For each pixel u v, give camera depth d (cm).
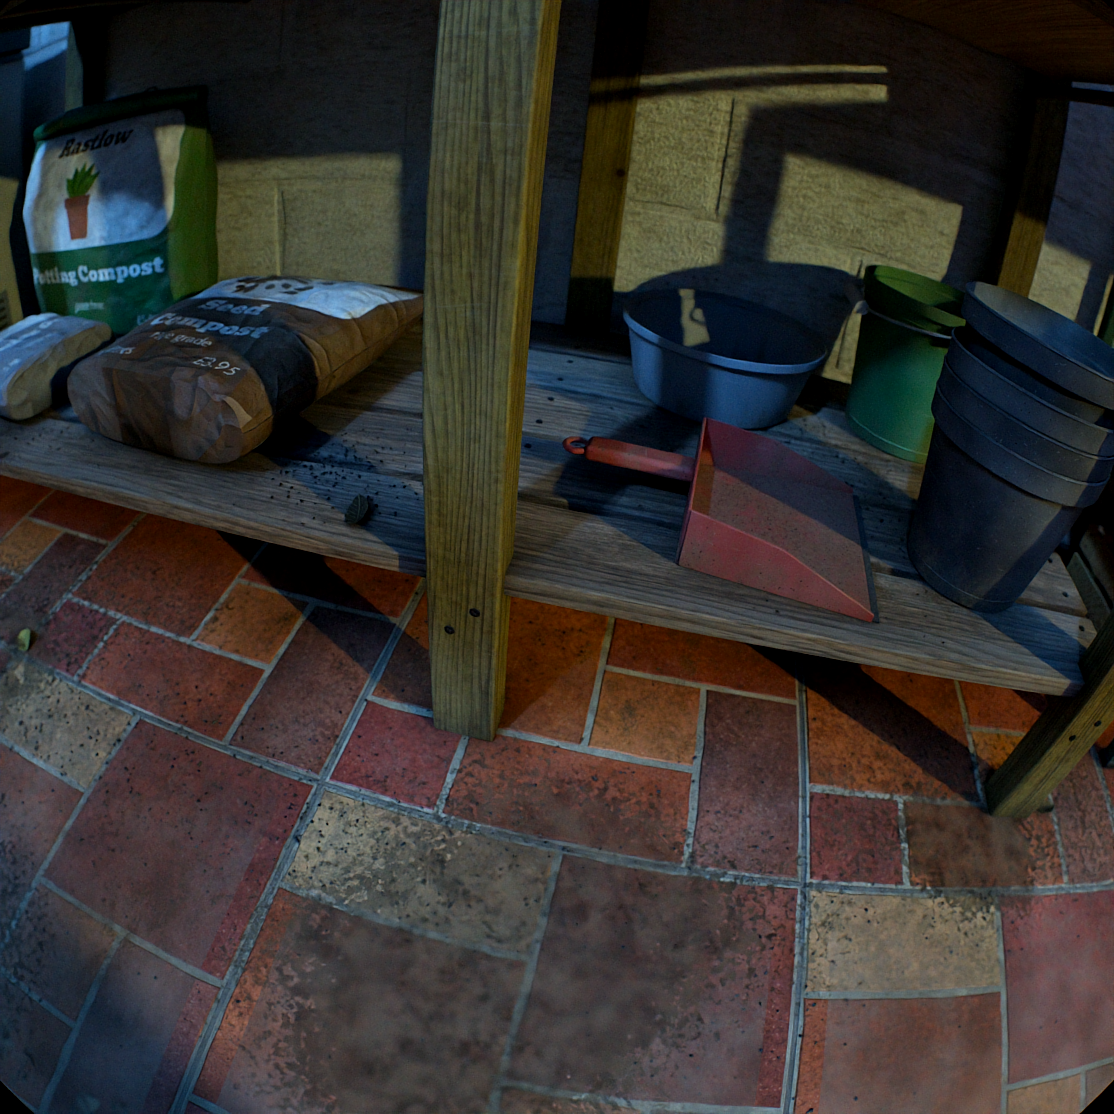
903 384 71.3
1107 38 27.3
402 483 62.8
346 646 72.9
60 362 69.0
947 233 80.0
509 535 52.7
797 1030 43.1
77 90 79.7
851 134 75.6
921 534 57.9
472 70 31.1
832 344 95.5
